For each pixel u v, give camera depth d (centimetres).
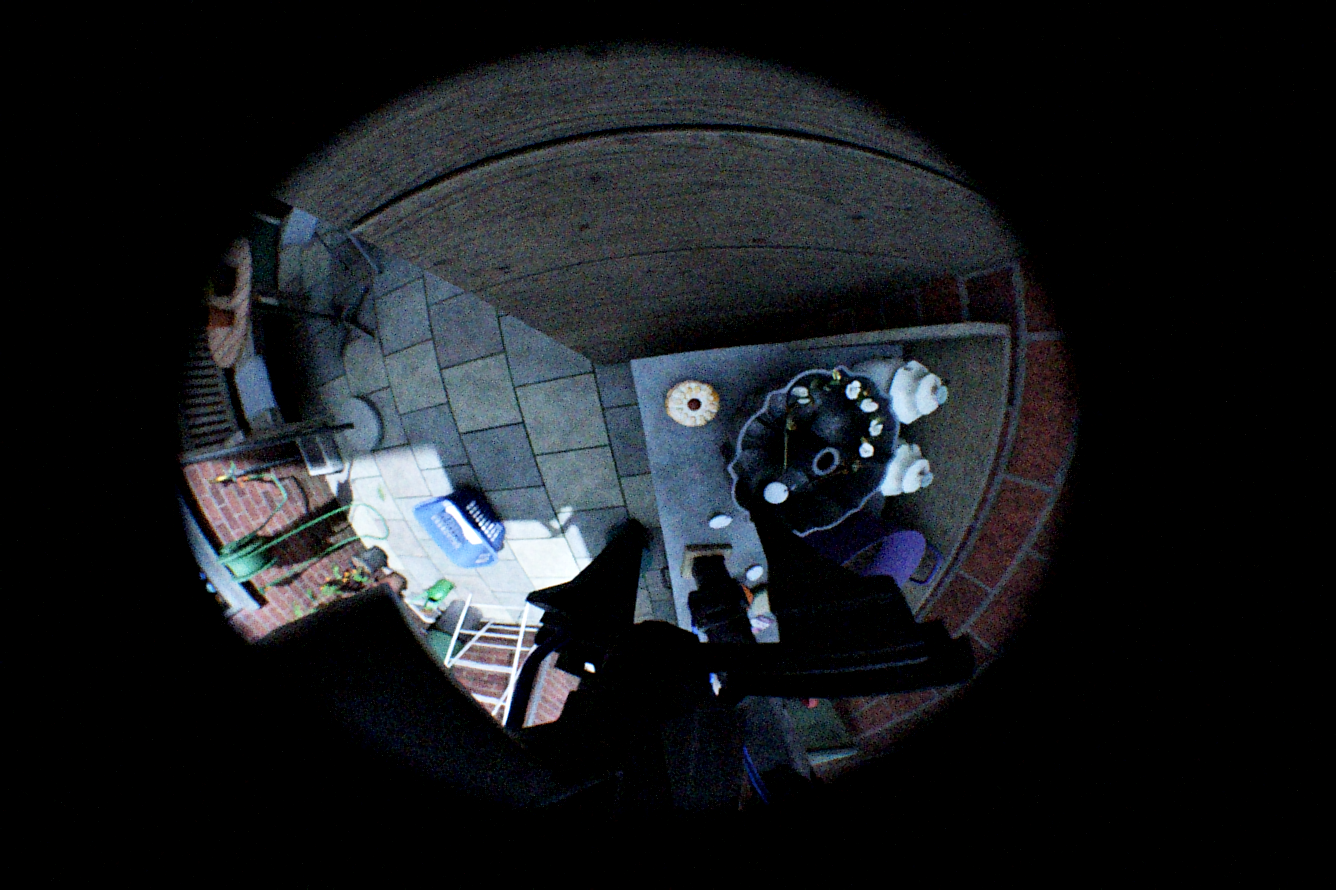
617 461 128.1
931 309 23.1
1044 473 11.2
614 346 64.3
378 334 108.4
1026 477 13.5
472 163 6.2
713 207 11.6
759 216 12.4
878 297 30.8
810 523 27.8
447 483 133.8
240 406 77.5
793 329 60.4
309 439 118.2
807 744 29.3
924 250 13.5
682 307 35.3
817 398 30.5
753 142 6.2
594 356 77.7
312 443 119.0
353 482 137.1
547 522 139.6
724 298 32.2
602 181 8.8
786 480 34.6
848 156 5.9
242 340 41.1
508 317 108.0
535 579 155.0
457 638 135.9
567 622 9.1
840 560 25.3
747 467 33.8
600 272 20.0
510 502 136.3
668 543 38.4
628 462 128.2
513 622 174.4
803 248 17.0
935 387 19.9
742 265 20.9
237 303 36.2
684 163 7.8
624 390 118.0
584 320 35.2
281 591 76.3
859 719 29.7
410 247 9.9
